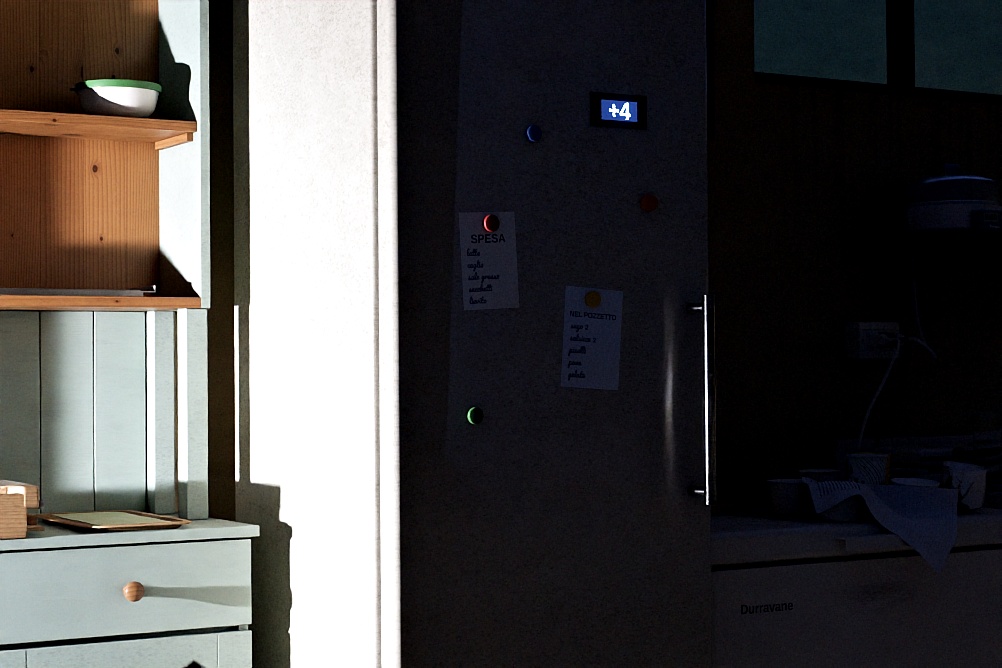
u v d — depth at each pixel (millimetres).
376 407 2906
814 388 4196
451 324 2903
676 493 3115
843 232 4249
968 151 4452
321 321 3058
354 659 2955
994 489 3802
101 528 2979
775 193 4150
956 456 3939
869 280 4285
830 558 3404
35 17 3294
